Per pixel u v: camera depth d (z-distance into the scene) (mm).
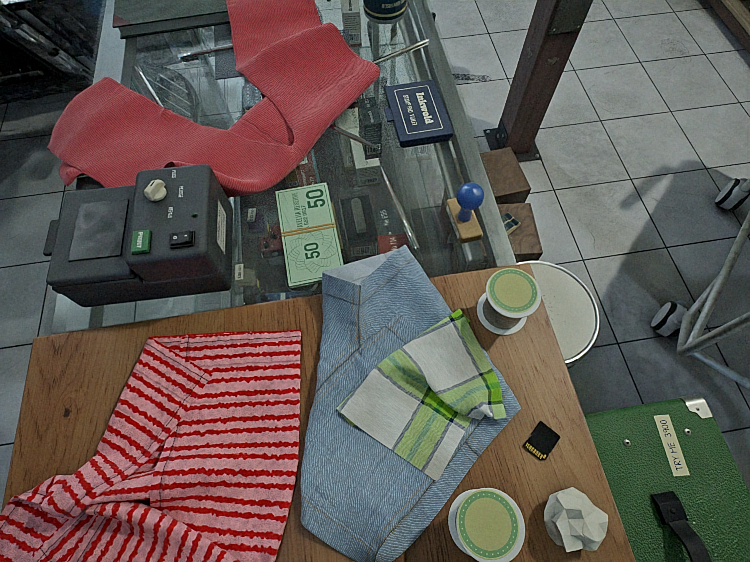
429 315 494
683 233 1603
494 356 485
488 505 375
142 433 449
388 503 408
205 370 475
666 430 636
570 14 1250
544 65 1401
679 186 1695
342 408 447
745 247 1576
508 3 2191
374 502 410
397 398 459
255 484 426
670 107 1876
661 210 1648
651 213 1642
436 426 448
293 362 480
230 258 525
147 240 440
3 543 408
